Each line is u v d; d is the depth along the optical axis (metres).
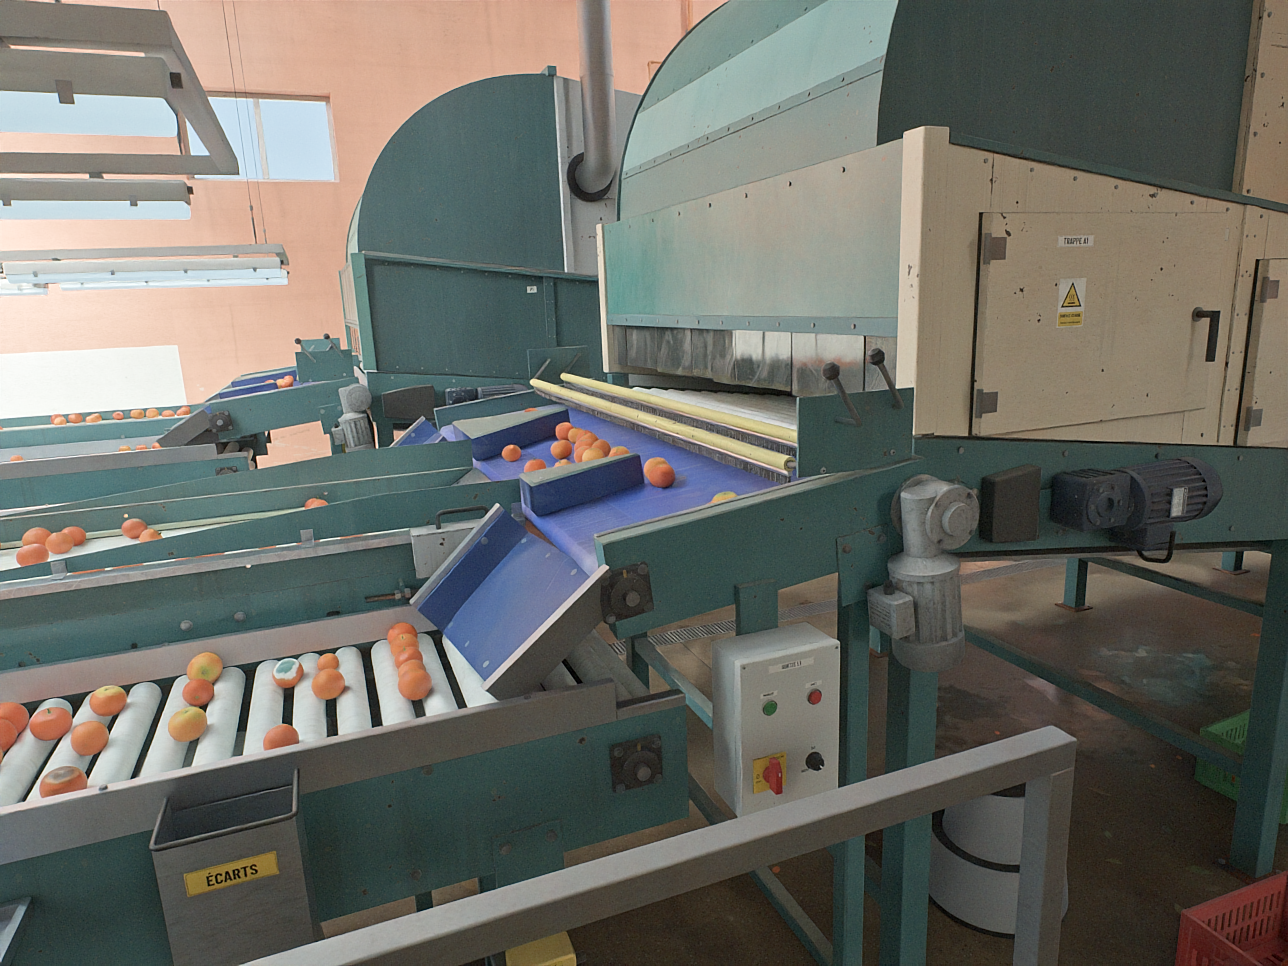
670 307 2.738
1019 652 3.332
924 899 1.970
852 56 1.833
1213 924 2.154
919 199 1.565
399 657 1.604
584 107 4.173
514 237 4.418
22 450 3.987
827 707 1.458
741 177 2.304
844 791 0.945
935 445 1.702
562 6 6.855
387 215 4.163
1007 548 1.835
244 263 4.033
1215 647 4.098
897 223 1.648
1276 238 1.968
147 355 6.229
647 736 1.430
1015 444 1.784
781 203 2.035
